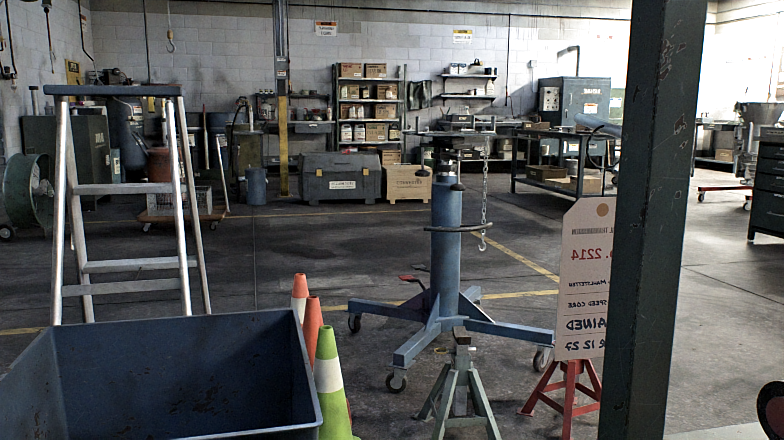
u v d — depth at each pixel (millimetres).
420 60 10214
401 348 2332
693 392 2355
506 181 9097
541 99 10046
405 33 10064
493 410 2207
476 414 2163
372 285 3750
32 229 5399
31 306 3327
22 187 4827
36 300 3430
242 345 1457
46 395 1293
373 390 2359
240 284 3758
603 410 395
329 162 6689
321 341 1769
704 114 11736
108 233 5245
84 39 8553
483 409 1960
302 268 4137
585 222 411
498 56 10523
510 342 2849
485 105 10640
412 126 10400
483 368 2563
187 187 1985
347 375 2490
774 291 3666
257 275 3960
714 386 2407
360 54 9956
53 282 1655
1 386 1081
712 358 2677
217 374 1453
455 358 1970
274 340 1474
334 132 10062
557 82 10059
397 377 2311
